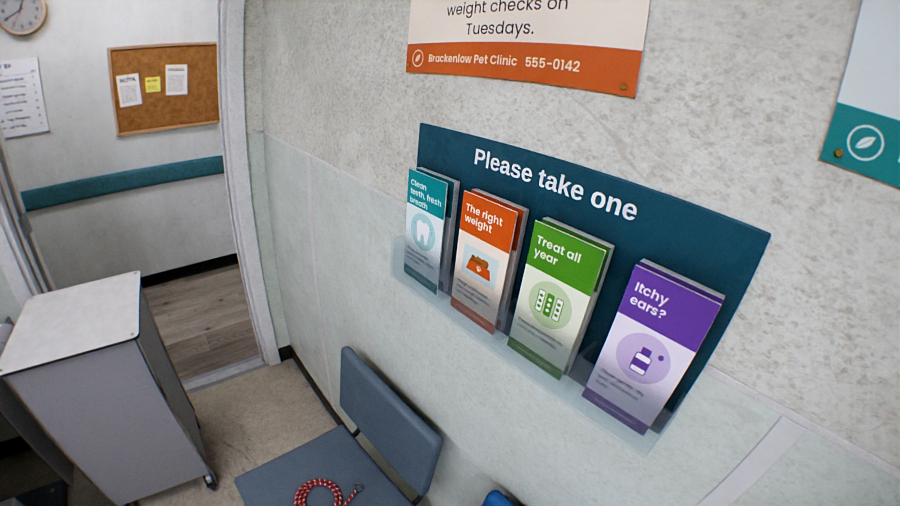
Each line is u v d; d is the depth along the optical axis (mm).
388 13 624
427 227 621
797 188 250
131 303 929
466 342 674
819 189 234
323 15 818
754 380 306
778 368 285
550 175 451
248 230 1522
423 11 549
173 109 2030
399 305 832
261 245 1607
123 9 1549
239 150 1361
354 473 974
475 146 535
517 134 482
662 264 365
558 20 386
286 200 1325
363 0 674
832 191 226
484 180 538
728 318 317
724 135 291
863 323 217
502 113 492
